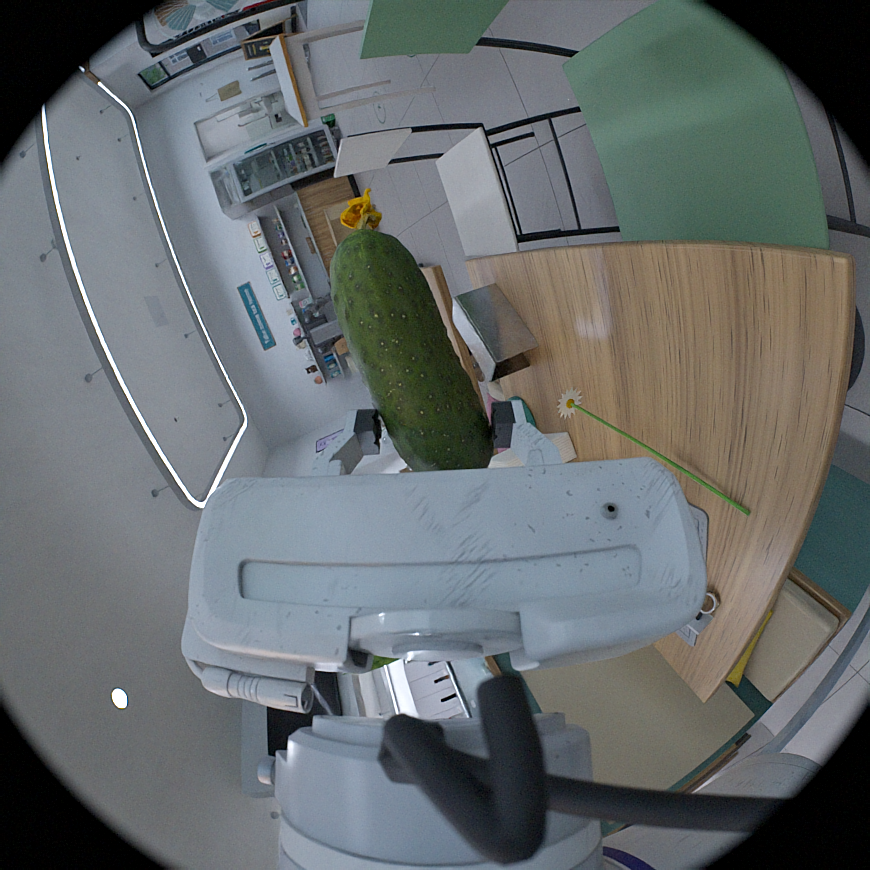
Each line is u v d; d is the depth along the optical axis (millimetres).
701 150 322
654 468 133
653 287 263
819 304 127
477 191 975
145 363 2923
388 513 131
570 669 858
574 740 68
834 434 147
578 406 441
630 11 434
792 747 691
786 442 187
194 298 4772
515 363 570
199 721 1626
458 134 1626
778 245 145
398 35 315
